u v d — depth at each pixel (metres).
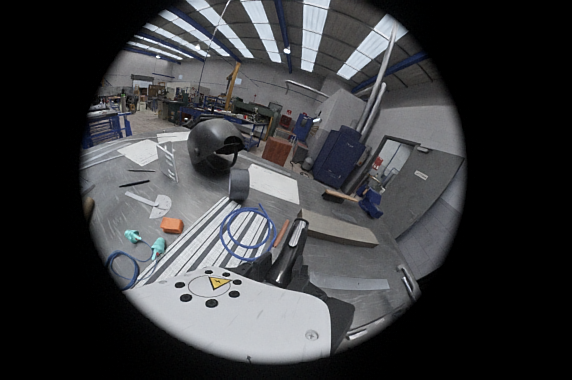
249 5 1.764
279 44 4.657
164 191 0.256
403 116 1.293
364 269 0.228
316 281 0.190
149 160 0.316
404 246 0.727
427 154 0.727
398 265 0.231
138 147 0.336
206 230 0.229
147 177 0.255
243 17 2.543
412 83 2.089
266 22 2.805
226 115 2.524
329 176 2.753
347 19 1.436
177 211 0.231
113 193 0.136
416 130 0.987
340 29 2.053
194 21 2.249
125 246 0.087
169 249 0.147
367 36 1.694
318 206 0.487
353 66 3.992
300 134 6.412
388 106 4.027
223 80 9.558
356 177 2.555
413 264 0.475
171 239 0.167
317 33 2.748
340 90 2.360
